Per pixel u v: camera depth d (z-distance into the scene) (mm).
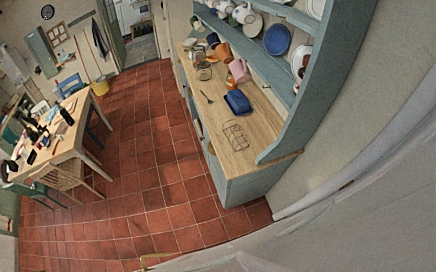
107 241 1189
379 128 339
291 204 1034
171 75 2543
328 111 566
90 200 1409
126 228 1305
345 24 230
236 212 1458
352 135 470
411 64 159
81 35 1613
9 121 1075
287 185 1069
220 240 1313
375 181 271
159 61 2838
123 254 1144
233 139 824
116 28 2320
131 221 1353
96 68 2333
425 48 103
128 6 3052
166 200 1502
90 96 1366
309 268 88
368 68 311
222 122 879
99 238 1188
